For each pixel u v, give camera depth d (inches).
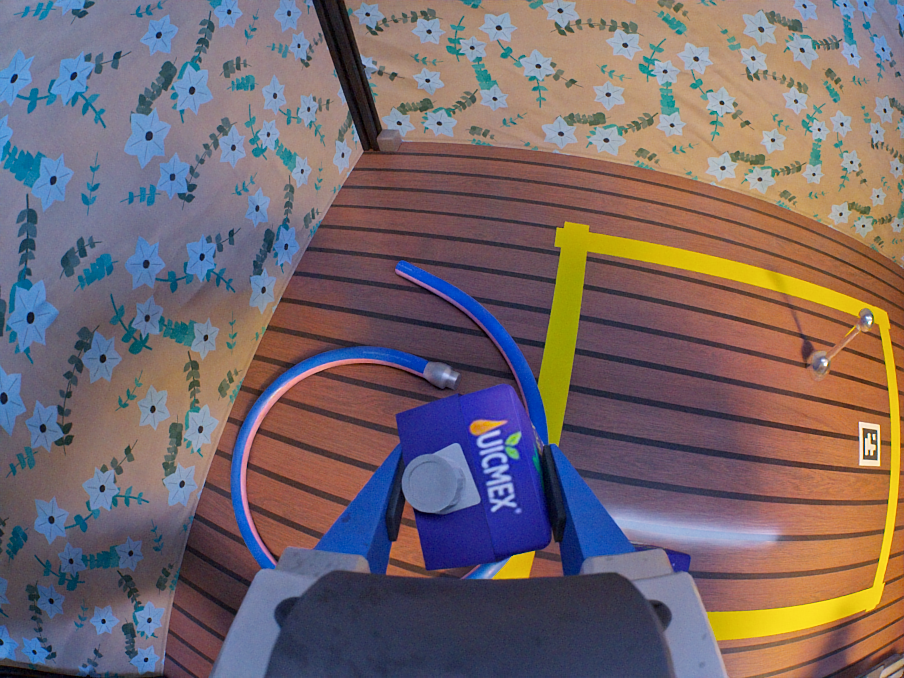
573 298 18.23
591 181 21.43
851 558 10.16
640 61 15.68
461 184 22.39
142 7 7.00
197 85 11.49
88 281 9.56
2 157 4.49
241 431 16.63
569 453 15.29
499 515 4.08
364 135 23.89
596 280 18.52
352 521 3.50
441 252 20.32
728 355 15.98
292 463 16.46
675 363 16.23
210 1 9.82
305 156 19.58
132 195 10.52
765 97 13.93
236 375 18.05
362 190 23.27
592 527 3.31
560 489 4.08
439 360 17.74
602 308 17.84
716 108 16.12
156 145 10.81
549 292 18.54
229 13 11.10
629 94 17.67
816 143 14.22
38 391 7.90
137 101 9.20
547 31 15.91
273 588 2.01
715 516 13.16
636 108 18.27
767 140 16.11
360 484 15.77
